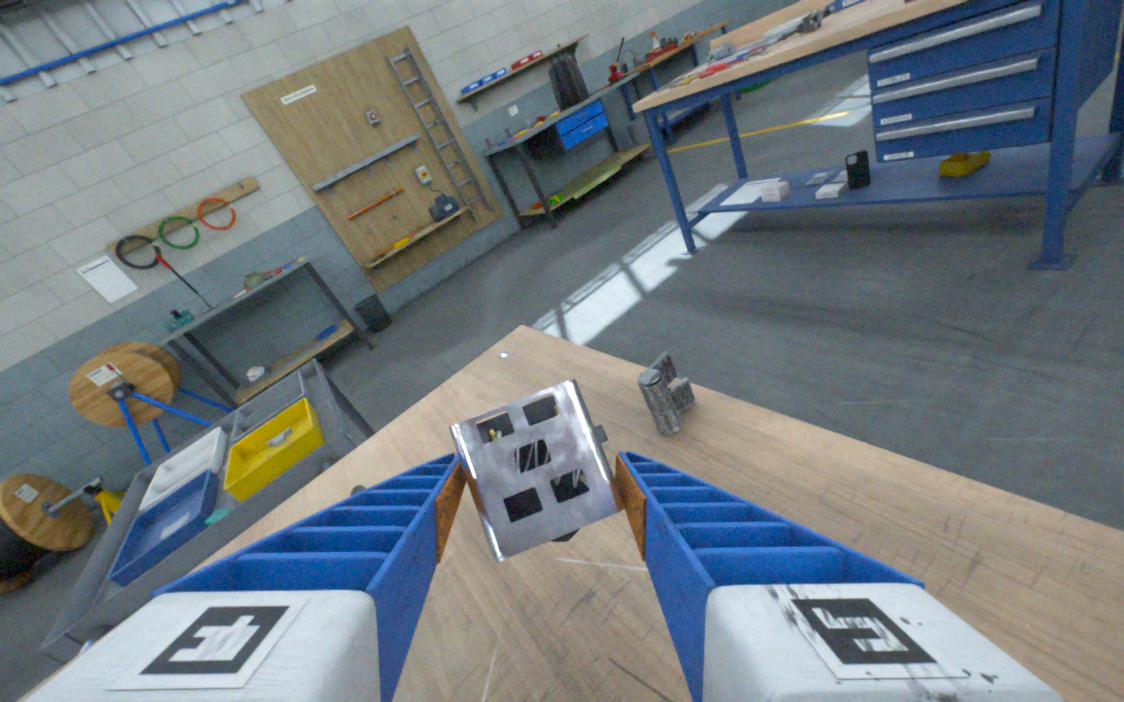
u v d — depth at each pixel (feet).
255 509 2.266
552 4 15.756
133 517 2.996
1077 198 4.803
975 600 0.661
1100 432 3.388
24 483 9.898
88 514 10.895
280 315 13.354
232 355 12.932
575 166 17.528
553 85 14.701
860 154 6.532
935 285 5.352
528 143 15.834
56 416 11.265
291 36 12.175
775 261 7.331
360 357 12.725
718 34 19.945
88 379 9.922
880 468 0.877
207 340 12.557
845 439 0.958
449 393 1.930
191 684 0.198
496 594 1.021
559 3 15.880
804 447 0.985
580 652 0.841
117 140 10.848
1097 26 4.372
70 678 0.203
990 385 4.057
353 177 13.572
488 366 1.978
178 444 12.690
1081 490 3.152
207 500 2.578
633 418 1.299
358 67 13.072
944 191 5.753
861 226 7.070
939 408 4.090
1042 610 0.622
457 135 14.911
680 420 1.190
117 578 2.261
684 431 1.174
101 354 10.857
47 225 10.529
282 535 0.340
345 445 2.424
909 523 0.779
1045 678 0.572
